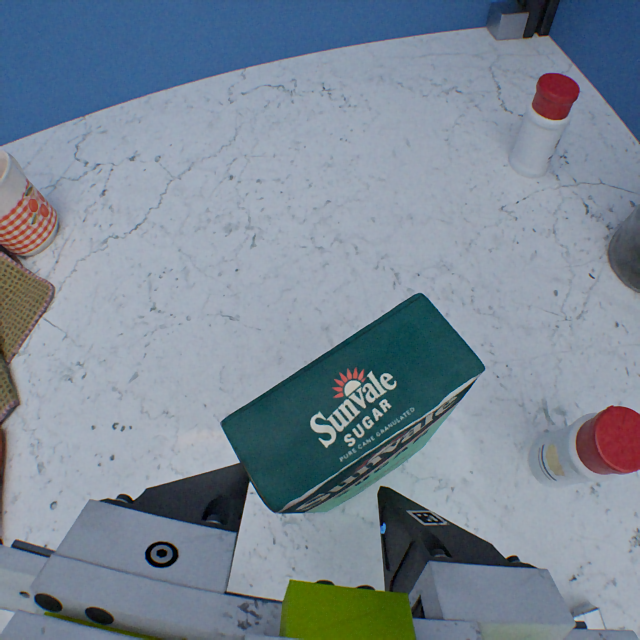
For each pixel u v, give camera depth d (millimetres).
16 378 358
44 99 470
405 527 138
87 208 434
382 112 447
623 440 199
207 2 420
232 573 279
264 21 455
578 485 278
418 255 367
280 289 366
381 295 355
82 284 392
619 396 300
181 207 417
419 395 141
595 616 231
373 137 431
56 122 504
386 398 141
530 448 291
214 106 480
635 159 393
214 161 439
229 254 387
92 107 501
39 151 490
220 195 418
